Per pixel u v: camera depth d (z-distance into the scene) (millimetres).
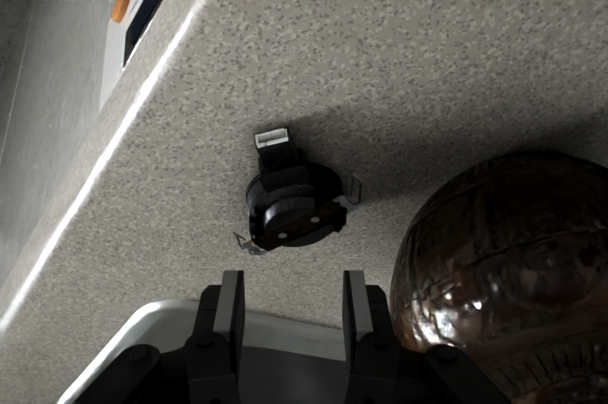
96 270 347
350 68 255
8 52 1329
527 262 236
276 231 301
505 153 306
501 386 250
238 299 217
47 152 532
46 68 679
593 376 238
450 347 194
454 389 179
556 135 300
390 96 269
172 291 372
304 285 383
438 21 241
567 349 236
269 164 279
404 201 328
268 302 394
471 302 243
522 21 245
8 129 838
